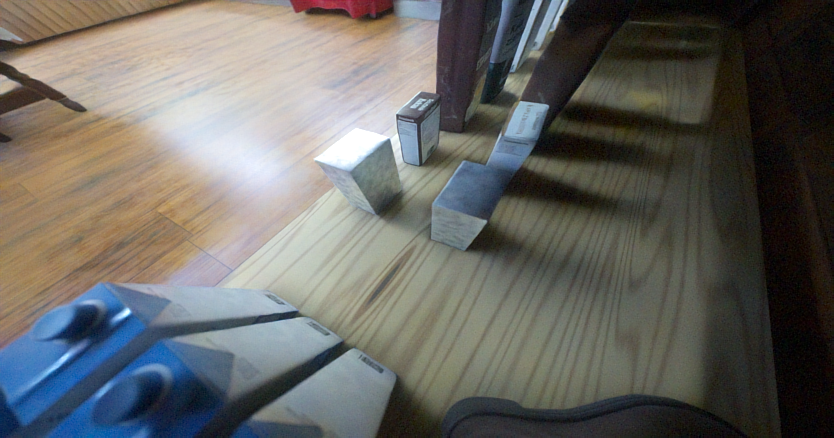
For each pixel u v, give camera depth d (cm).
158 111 96.7
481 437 18.7
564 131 51.6
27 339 14.8
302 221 41.6
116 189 70.0
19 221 64.7
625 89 59.9
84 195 69.3
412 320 30.8
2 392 14.1
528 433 19.2
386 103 89.1
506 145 30.2
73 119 97.2
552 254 35.0
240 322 22.5
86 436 11.8
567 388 25.8
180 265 53.4
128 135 87.3
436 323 30.4
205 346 15.6
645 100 56.5
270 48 131.5
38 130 93.7
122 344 14.3
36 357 14.1
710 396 24.6
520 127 29.7
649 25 83.0
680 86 59.1
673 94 57.3
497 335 29.2
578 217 38.5
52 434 11.9
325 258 37.0
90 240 59.3
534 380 26.3
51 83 121.5
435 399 25.9
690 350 27.1
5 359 14.2
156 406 12.2
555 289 32.0
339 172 28.6
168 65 126.0
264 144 78.6
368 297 33.0
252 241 56.0
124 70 125.8
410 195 43.5
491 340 28.9
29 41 164.0
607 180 42.7
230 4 199.2
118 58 137.5
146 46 147.3
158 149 80.8
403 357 28.4
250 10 183.3
